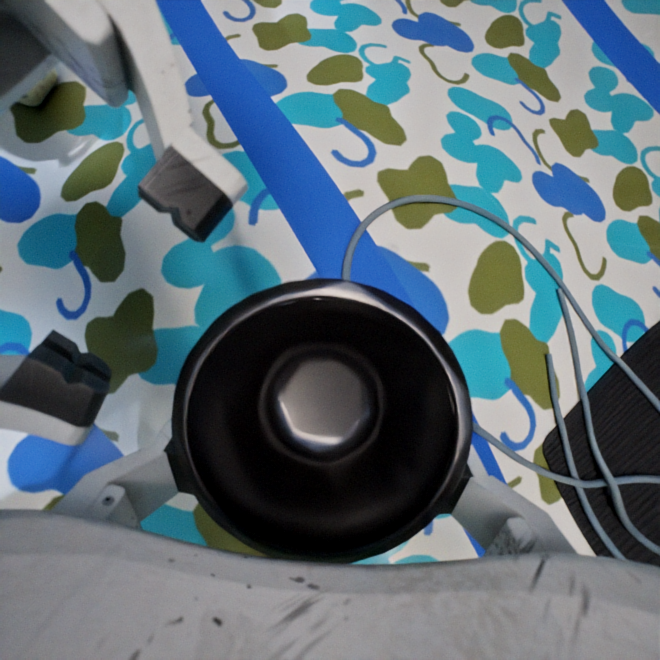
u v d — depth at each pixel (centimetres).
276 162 18.0
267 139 18.3
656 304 19.3
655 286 19.6
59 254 15.8
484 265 18.0
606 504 15.7
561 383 17.2
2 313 14.7
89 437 14.1
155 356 15.4
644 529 15.6
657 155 22.3
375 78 20.4
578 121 22.2
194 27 20.2
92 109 17.9
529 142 20.9
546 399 16.9
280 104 19.1
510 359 17.1
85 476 5.8
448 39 22.6
